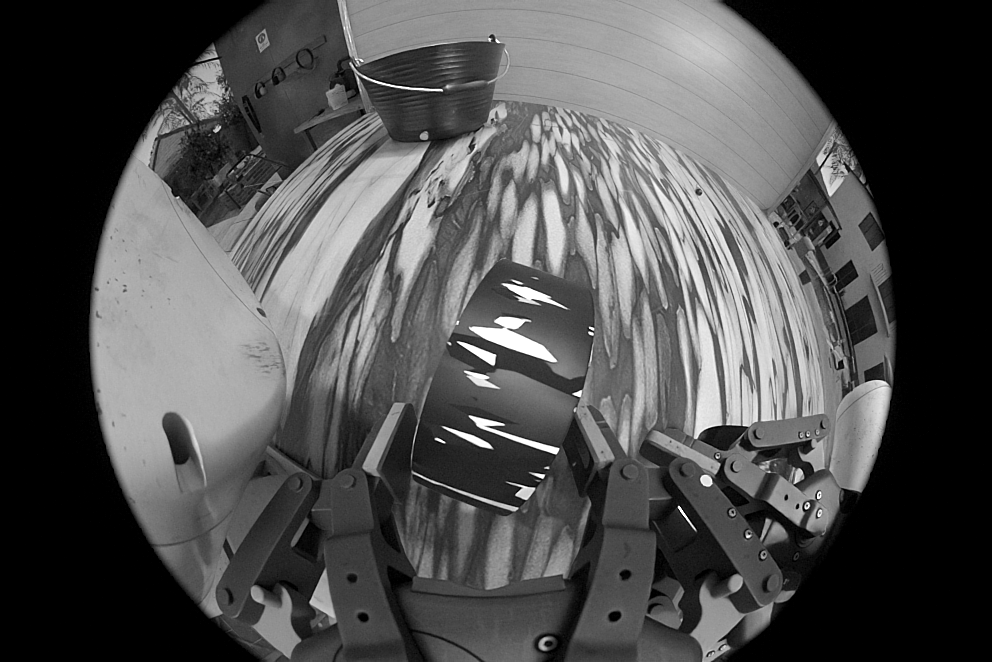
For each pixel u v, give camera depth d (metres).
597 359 0.220
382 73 0.196
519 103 0.515
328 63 0.544
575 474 0.070
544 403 0.067
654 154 0.426
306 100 0.799
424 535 0.157
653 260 0.269
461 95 0.285
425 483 0.084
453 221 0.283
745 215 0.384
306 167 0.399
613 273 0.258
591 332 0.077
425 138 0.362
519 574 0.141
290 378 0.206
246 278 0.263
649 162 0.396
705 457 0.056
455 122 0.347
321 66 0.544
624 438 0.191
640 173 0.363
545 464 0.065
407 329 0.229
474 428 0.068
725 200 0.390
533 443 0.066
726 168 0.430
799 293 0.291
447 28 0.256
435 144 0.377
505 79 0.449
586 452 0.061
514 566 0.145
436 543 0.154
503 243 0.269
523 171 0.332
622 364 0.218
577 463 0.069
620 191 0.326
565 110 0.508
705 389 0.204
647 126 0.468
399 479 0.066
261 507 0.096
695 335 0.230
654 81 0.294
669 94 0.311
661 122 0.426
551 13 0.177
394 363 0.216
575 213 0.294
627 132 0.476
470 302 0.080
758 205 0.455
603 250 0.270
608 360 0.219
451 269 0.255
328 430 0.189
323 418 0.193
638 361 0.219
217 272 0.051
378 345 0.223
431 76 0.223
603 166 0.357
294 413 0.192
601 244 0.274
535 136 0.396
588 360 0.071
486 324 0.076
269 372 0.058
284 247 0.282
